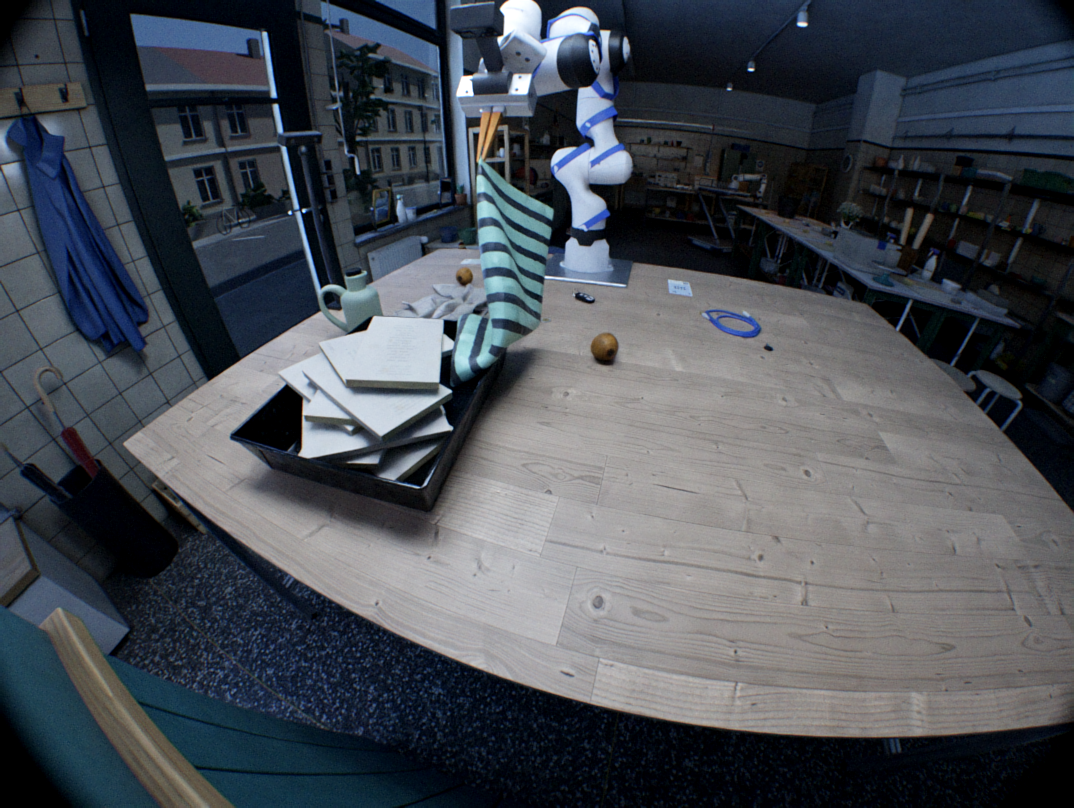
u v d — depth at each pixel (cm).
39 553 54.5
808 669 23.3
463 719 74.7
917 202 305.9
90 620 58.4
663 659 26.1
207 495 38.2
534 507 40.6
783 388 60.5
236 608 90.9
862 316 94.3
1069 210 140.1
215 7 84.8
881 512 36.3
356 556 34.0
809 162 673.4
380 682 80.6
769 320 86.8
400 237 263.5
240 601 93.3
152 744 11.5
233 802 13.4
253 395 57.9
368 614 28.9
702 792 57.3
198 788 10.8
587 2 321.7
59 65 47.3
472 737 70.9
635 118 763.6
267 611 92.5
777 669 23.9
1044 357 172.1
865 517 36.1
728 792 56.3
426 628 28.4
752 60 428.4
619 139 804.1
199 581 95.7
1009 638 19.4
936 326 153.0
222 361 138.6
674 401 57.5
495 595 31.6
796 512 38.1
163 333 109.9
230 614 88.7
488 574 33.5
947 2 145.8
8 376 55.5
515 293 50.7
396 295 99.1
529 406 56.4
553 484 43.5
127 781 8.6
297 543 34.4
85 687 12.2
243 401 56.3
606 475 44.6
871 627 25.1
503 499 41.5
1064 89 119.0
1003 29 137.5
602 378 63.1
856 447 46.7
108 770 8.2
